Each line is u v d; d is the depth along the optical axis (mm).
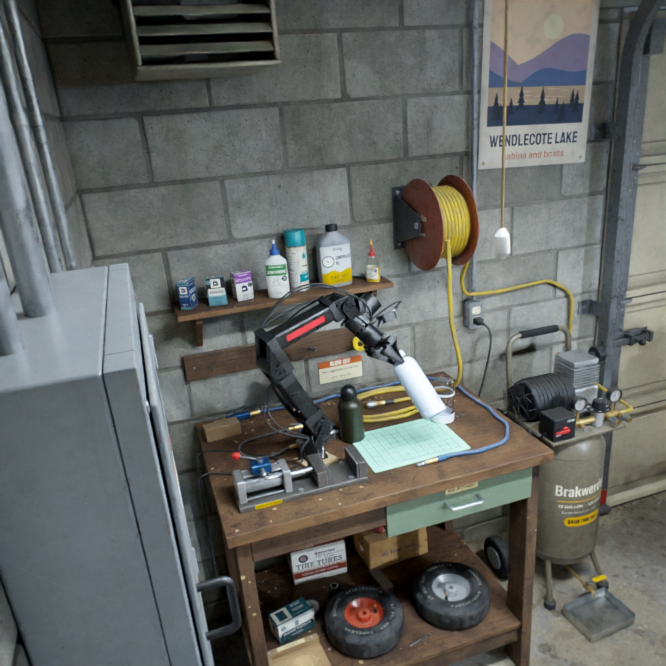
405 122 1957
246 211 1879
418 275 2144
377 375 2221
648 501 2824
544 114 2098
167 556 455
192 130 1755
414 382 1678
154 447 434
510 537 1918
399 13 1843
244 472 1567
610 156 2250
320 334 2070
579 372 2127
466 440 1796
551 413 2043
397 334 2194
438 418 1891
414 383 1678
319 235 1979
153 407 446
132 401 408
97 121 1670
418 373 1688
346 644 1857
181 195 1802
